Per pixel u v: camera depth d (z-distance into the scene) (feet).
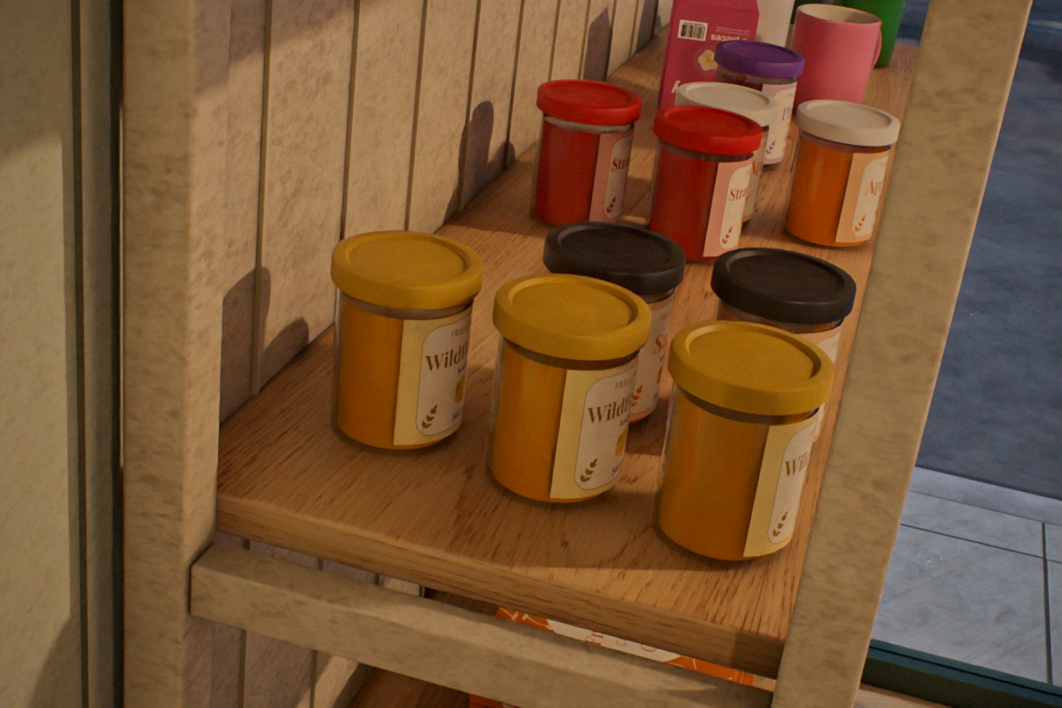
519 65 3.790
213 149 1.992
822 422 2.734
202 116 1.940
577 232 2.615
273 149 2.438
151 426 2.122
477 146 3.584
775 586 2.216
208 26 1.901
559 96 3.417
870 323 1.767
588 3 4.365
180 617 2.244
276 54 2.368
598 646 2.150
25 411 1.972
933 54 1.631
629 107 3.382
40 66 1.830
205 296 2.068
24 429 1.979
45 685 2.191
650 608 2.134
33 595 2.099
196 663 2.329
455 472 2.413
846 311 2.485
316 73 2.540
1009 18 1.596
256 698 2.940
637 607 2.138
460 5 3.218
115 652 2.395
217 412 2.194
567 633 3.351
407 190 3.148
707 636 2.123
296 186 2.565
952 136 1.659
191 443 2.131
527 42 3.815
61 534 2.138
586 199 3.456
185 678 2.299
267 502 2.264
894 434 1.811
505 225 3.482
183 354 2.060
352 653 2.192
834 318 2.463
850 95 4.636
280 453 2.403
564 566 2.199
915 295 1.739
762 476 2.176
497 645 2.125
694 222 3.353
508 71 3.703
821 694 1.979
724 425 2.158
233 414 2.505
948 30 1.618
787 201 3.891
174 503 2.163
